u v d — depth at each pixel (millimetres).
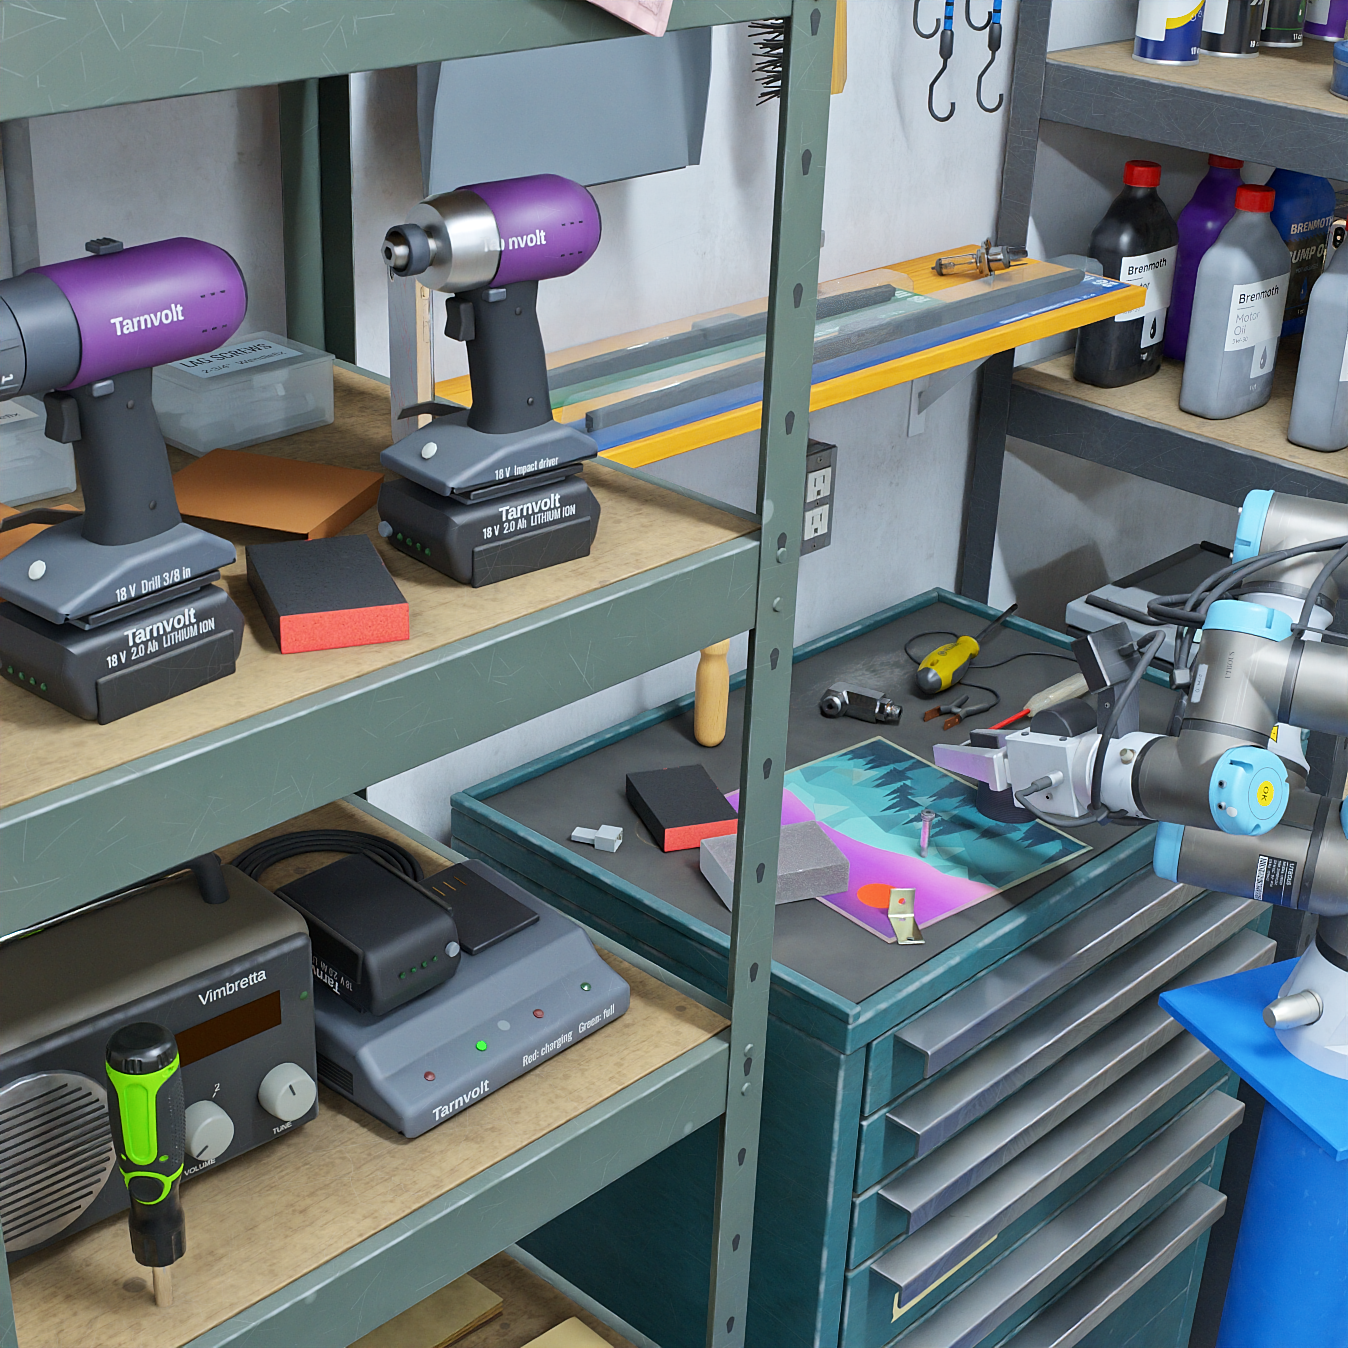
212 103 1480
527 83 1583
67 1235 1210
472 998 1385
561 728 1970
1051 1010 1785
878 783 1892
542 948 1433
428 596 1185
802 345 1244
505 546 1200
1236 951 2017
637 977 1499
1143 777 1558
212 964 1229
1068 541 2531
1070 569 2556
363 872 1390
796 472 1279
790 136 1176
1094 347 2214
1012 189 2163
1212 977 1975
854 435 2152
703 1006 1470
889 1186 1689
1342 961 1628
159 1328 1169
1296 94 1982
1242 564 1655
